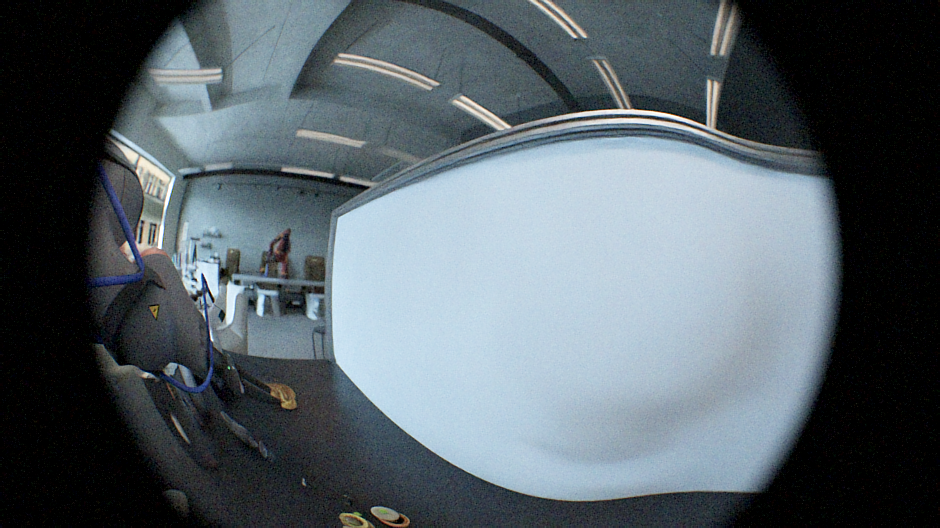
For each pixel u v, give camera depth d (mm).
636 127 205
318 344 2958
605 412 233
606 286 270
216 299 129
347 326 848
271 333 2705
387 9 888
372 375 692
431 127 4379
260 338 2308
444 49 2135
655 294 216
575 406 271
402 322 571
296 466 185
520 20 1280
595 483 170
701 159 125
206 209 2485
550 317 323
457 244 459
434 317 490
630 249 248
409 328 549
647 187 224
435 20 1425
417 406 520
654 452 110
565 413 279
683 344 166
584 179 295
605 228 274
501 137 372
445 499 262
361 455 382
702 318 145
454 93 3486
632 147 233
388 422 593
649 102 1829
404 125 4022
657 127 172
